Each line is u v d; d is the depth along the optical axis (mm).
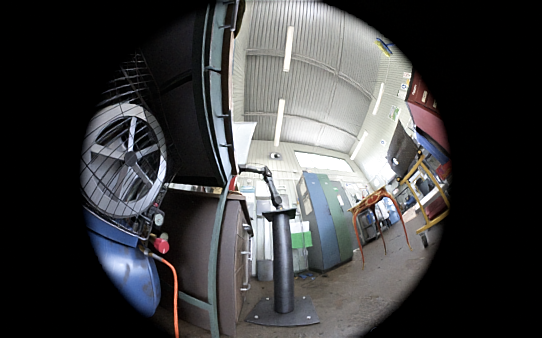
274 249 495
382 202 1343
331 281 407
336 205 1355
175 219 329
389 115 947
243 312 161
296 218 1682
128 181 70
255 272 995
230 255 284
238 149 2725
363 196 2049
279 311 169
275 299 248
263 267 888
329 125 2939
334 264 710
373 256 397
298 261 1137
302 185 1783
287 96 2299
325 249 886
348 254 760
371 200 555
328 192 1538
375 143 2029
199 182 433
